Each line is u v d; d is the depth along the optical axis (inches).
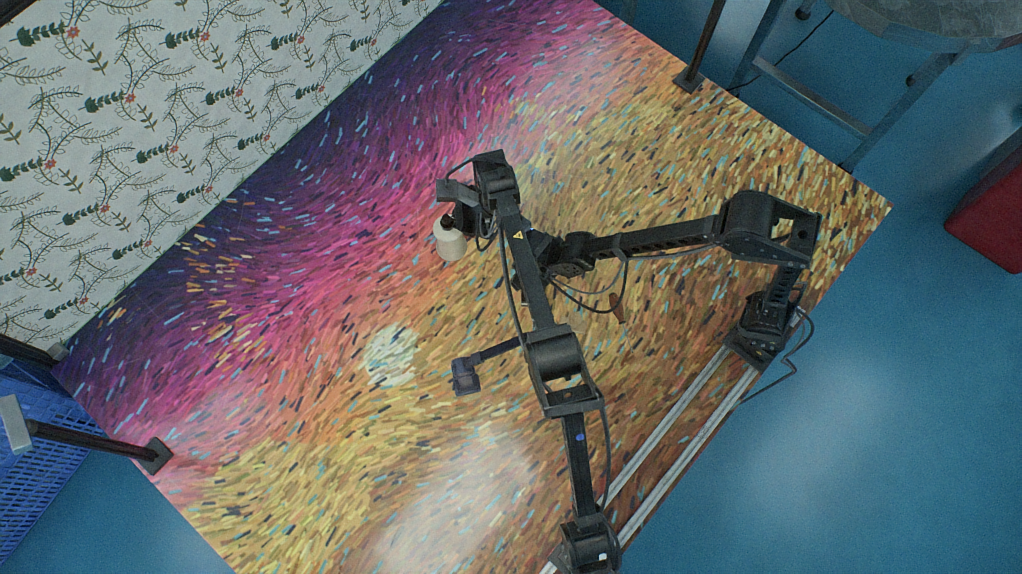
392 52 74.58
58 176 52.21
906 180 100.22
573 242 55.69
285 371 63.36
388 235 67.59
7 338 58.13
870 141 92.61
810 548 84.32
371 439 61.22
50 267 57.37
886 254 96.56
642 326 64.16
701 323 64.15
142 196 60.29
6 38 42.74
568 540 50.39
